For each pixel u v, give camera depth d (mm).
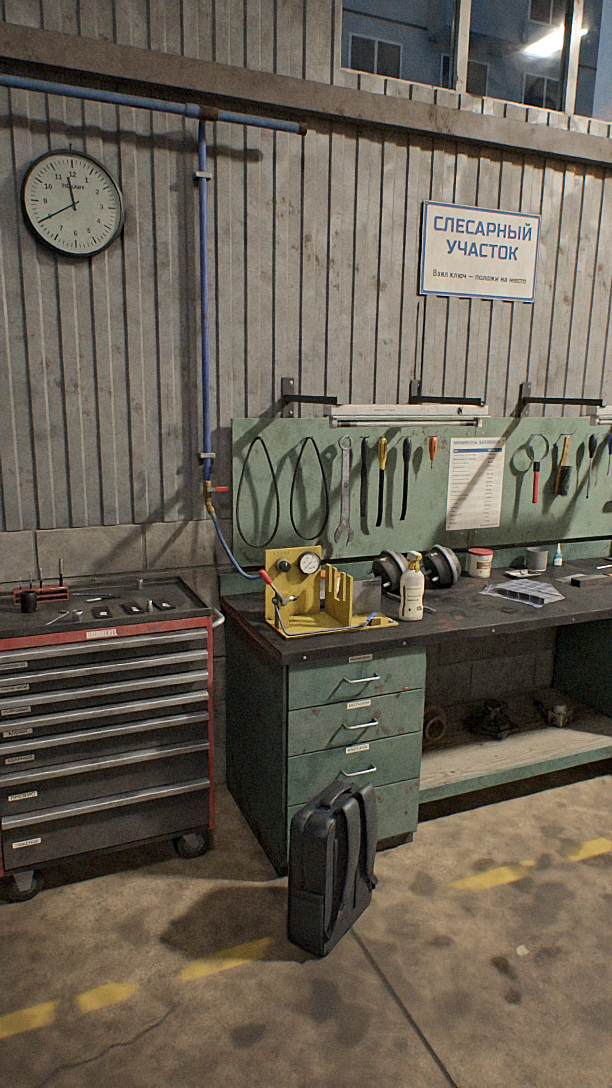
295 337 2892
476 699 3662
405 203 2953
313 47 2675
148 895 2497
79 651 2272
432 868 2660
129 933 2323
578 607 2887
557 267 3302
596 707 3546
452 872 2639
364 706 2539
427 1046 1941
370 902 2480
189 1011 2038
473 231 3092
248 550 2954
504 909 2456
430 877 2610
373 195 2895
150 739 2463
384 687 2555
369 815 2266
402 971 2189
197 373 2762
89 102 2429
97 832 2458
